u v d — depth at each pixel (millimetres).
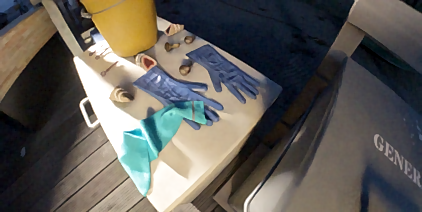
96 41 825
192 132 367
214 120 383
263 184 271
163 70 489
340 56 327
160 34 622
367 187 119
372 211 101
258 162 788
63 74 1122
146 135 329
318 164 142
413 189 103
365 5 204
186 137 359
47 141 807
